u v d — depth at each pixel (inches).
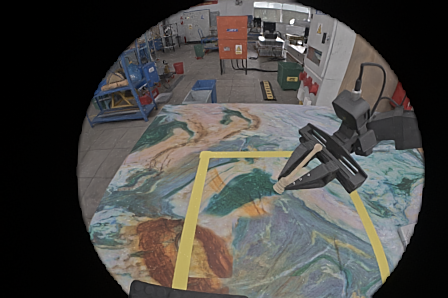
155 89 108.80
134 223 11.99
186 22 301.41
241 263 10.47
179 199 13.75
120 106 100.98
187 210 13.05
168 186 14.66
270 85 126.02
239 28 118.82
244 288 9.42
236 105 26.13
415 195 14.34
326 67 37.31
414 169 17.12
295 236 11.82
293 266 10.37
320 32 36.22
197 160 17.10
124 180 14.94
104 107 102.23
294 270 10.19
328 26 31.56
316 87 43.13
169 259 10.38
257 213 13.06
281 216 12.93
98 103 88.99
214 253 10.86
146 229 11.74
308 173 9.79
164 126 21.60
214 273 9.97
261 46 197.81
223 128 21.39
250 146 18.93
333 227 12.30
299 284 9.58
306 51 47.09
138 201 13.41
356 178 8.72
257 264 10.45
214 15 300.45
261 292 9.28
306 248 11.20
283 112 24.88
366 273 9.77
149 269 9.79
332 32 30.58
